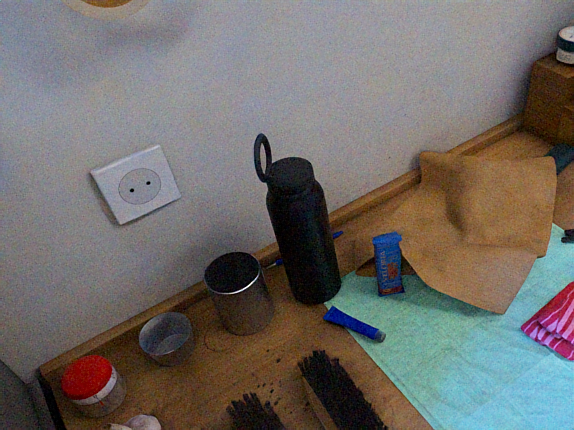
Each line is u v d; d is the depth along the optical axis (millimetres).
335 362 684
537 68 958
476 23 859
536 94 989
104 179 638
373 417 638
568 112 948
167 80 624
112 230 693
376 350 740
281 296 819
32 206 616
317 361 694
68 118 585
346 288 818
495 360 715
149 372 745
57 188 621
